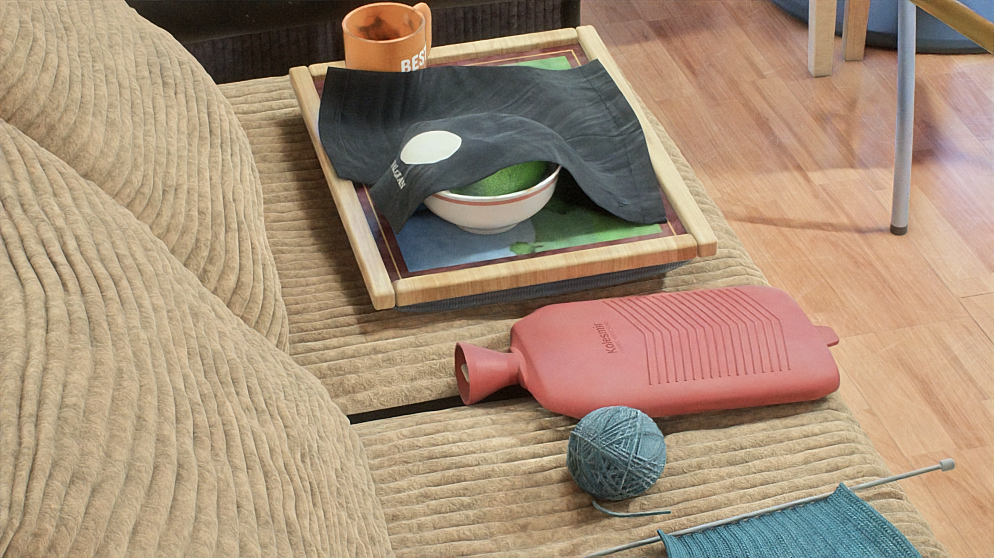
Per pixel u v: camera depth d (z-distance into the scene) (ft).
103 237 6.266
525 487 7.318
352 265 8.335
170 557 5.486
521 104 8.766
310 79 8.923
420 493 7.251
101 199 6.490
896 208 11.138
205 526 5.634
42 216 6.180
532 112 8.712
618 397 7.452
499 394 7.840
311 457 6.280
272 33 9.521
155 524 5.496
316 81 8.973
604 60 8.975
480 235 8.170
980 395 10.204
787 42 12.694
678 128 11.993
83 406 5.597
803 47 12.649
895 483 7.335
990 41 3.979
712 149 11.829
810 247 11.124
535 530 7.185
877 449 9.913
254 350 6.557
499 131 8.187
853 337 10.549
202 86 7.985
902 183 11.078
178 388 5.918
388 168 8.489
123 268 6.200
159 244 6.536
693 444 7.471
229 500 5.775
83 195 6.399
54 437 5.456
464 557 7.069
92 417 5.584
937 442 9.948
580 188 8.376
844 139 11.896
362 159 8.527
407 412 7.782
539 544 7.144
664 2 13.064
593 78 8.892
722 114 12.100
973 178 11.596
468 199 7.950
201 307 6.383
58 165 6.495
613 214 8.248
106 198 6.497
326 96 8.609
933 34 12.635
